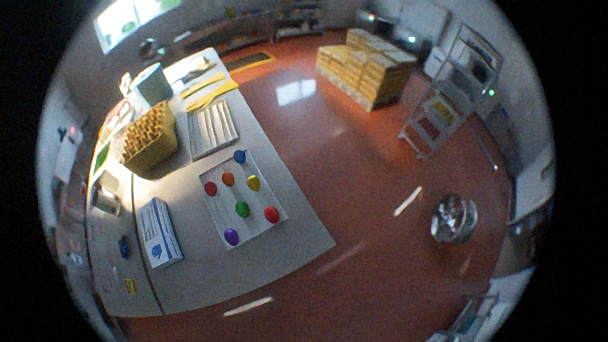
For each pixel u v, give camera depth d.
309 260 0.440
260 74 2.372
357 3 3.113
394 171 1.565
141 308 0.265
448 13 1.311
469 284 0.799
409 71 1.641
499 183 1.437
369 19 3.088
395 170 1.571
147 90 0.656
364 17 3.164
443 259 1.068
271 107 1.972
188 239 0.452
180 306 0.325
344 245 1.240
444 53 2.096
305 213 0.509
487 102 1.798
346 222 1.333
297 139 1.735
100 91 1.451
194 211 0.500
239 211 0.458
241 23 2.665
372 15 2.905
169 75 1.009
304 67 2.480
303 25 3.114
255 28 2.950
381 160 1.626
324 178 1.527
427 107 1.203
